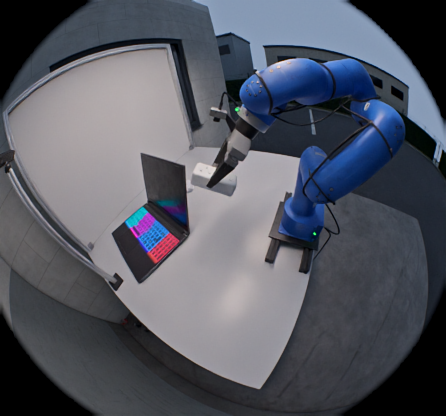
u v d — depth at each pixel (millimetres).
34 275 327
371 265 943
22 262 252
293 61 145
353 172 176
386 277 757
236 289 411
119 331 849
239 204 657
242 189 724
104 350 450
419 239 677
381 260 913
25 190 295
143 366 559
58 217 427
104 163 619
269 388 489
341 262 1113
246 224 576
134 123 700
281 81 170
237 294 399
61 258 549
